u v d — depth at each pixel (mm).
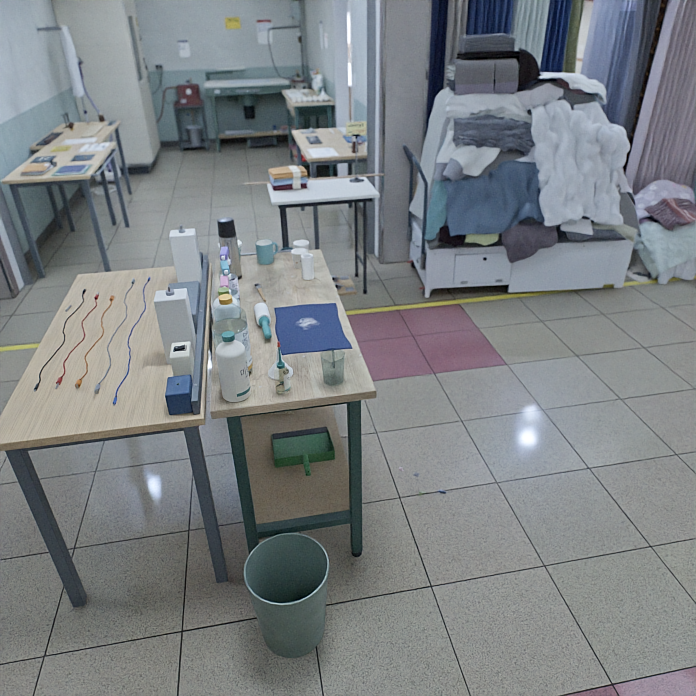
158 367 1902
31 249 4372
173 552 2204
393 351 3446
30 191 5000
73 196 6214
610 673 1776
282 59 8367
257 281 2434
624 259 3976
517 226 3739
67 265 4715
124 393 1777
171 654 1856
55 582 2099
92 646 1885
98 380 1842
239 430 1760
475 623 1927
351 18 5095
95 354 1982
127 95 6784
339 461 2305
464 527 2281
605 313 3808
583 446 2680
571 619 1933
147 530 2300
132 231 5406
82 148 4953
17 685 1780
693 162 4668
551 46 4012
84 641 1900
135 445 2750
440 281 3957
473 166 3637
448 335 3598
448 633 1900
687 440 2701
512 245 3748
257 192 6457
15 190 4141
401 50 3831
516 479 2505
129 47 6544
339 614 1966
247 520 1962
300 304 2238
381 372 3252
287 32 8203
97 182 6855
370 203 4567
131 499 2447
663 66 4260
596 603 1982
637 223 3834
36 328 3786
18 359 3453
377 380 3185
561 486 2462
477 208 3701
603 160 3701
